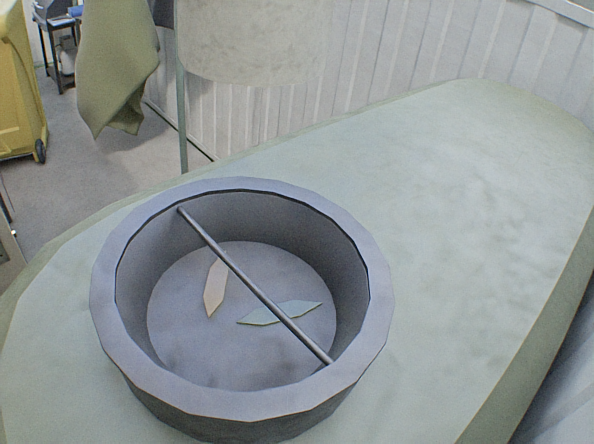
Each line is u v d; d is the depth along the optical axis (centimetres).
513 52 121.8
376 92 174.4
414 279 48.2
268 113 241.3
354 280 39.1
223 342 36.8
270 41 18.6
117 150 319.4
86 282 42.5
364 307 35.0
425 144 74.2
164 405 28.0
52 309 39.0
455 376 38.2
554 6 103.3
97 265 34.1
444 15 134.9
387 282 36.3
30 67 280.0
